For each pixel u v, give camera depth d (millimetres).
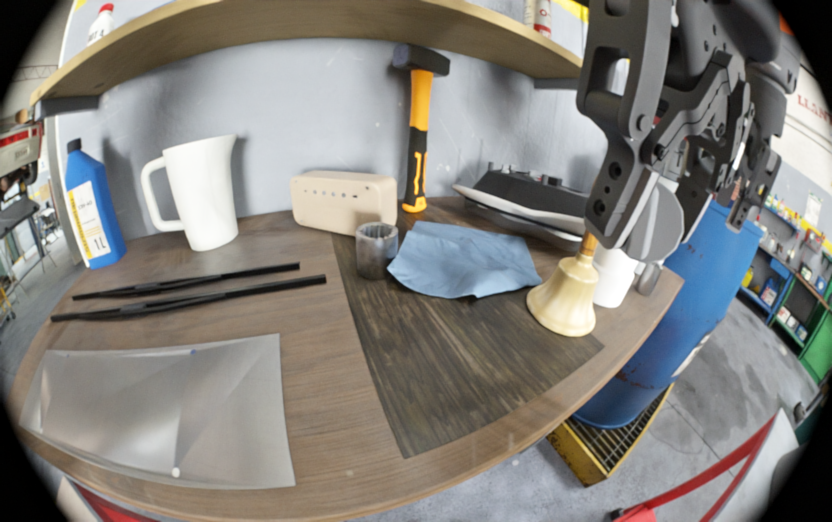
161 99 246
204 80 276
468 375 170
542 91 544
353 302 237
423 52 314
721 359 823
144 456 59
